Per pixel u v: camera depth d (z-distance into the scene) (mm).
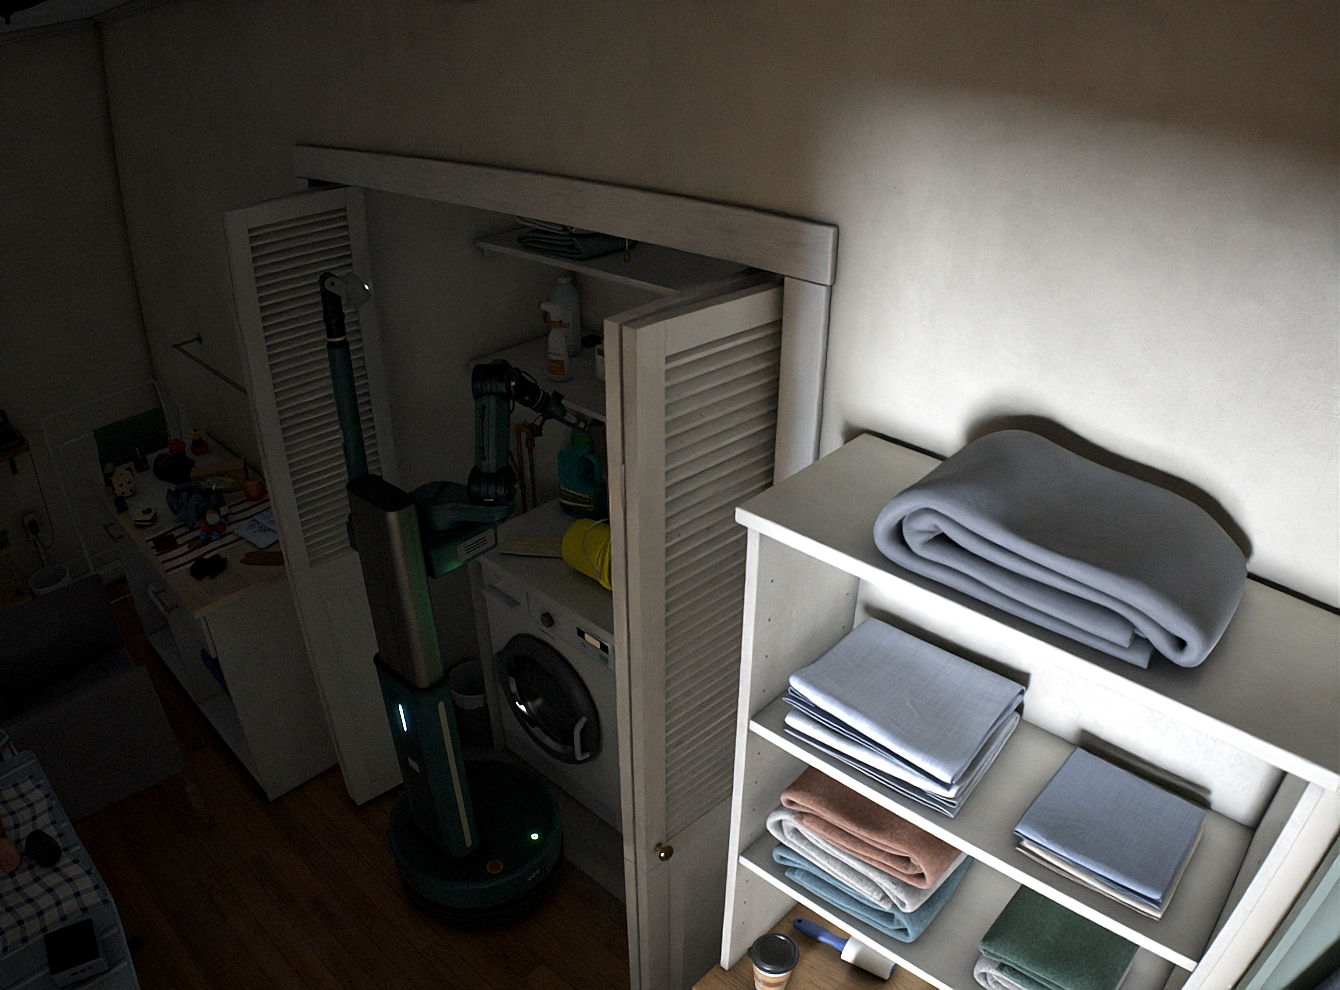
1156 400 1039
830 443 1425
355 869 2774
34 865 1658
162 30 2706
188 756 3168
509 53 1590
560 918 2646
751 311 1342
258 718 2866
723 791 1820
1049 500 999
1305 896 1023
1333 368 867
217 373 2974
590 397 2628
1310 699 810
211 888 2650
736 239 1379
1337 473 901
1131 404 1064
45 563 3834
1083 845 1053
